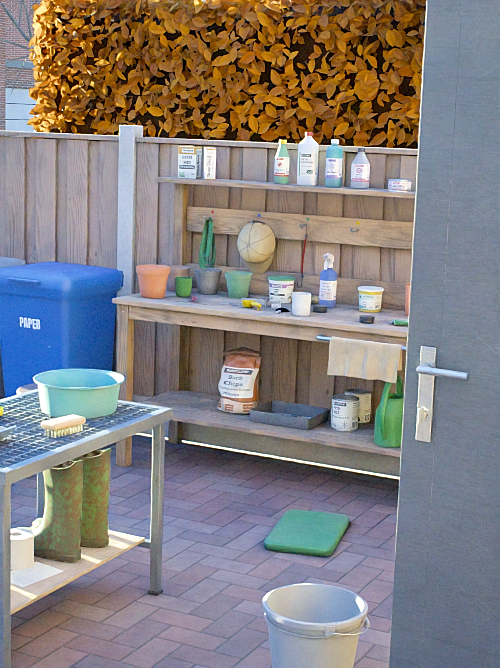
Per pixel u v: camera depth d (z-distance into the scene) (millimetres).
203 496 5347
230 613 4100
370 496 5430
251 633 3948
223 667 3697
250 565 4544
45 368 5851
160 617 4048
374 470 5790
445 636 3100
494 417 2952
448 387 3006
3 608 3446
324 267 5517
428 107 2938
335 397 5459
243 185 5635
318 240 5697
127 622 4000
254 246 5739
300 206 5768
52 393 3951
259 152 5825
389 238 5537
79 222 6348
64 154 6352
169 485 5488
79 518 3950
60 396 3940
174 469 5737
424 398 3038
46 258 6475
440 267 2976
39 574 3858
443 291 2980
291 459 6047
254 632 3956
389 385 5146
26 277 5772
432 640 3121
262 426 5470
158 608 4125
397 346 4959
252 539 4825
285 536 4774
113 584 4316
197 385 6184
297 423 5435
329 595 3676
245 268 5946
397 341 5040
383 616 4118
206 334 6098
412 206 5518
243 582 4376
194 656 3766
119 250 6235
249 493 5412
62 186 6386
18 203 6507
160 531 4203
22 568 3897
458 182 2923
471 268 2934
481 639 3048
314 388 5869
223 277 5953
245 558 4615
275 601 3626
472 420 2984
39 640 3841
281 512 5166
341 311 5464
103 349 6038
